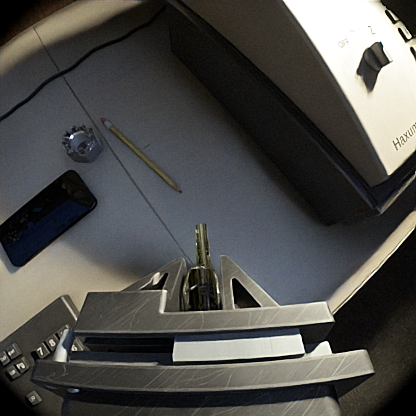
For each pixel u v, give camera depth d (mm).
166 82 377
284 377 59
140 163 339
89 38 403
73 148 326
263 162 345
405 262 1187
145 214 319
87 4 432
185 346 70
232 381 60
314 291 300
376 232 322
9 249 293
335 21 193
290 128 263
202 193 330
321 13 189
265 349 68
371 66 198
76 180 318
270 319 73
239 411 56
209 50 297
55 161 336
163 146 347
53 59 389
